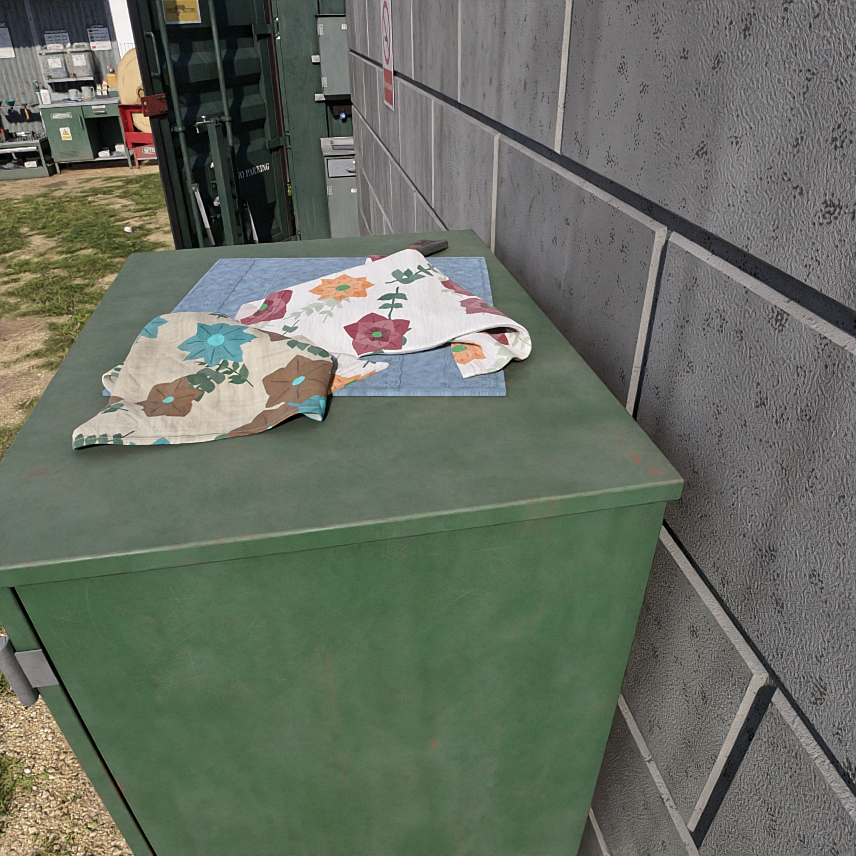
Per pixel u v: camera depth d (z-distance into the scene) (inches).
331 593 17.64
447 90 43.16
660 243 19.25
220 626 17.54
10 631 16.30
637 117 19.33
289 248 34.23
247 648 18.18
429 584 18.15
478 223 39.06
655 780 23.03
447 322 23.48
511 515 16.71
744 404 15.91
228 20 152.64
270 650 18.39
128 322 26.36
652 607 21.97
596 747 24.60
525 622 19.80
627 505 17.31
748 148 14.60
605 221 22.36
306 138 181.08
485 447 18.60
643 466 17.76
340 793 23.01
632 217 20.45
